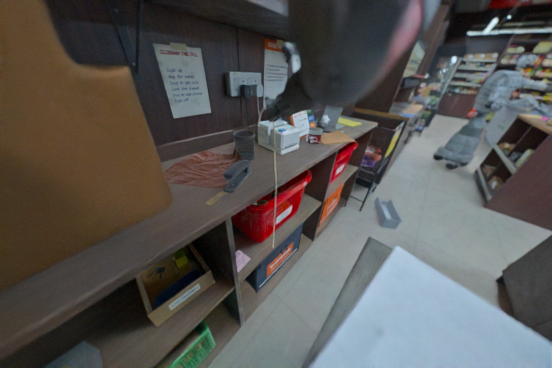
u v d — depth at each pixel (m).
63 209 0.287
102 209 0.329
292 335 0.944
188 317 0.586
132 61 0.481
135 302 0.613
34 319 0.241
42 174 0.255
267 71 0.849
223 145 0.805
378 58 0.133
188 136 0.685
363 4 0.101
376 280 0.304
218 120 0.756
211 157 0.690
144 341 0.529
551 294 0.876
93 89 0.265
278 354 0.878
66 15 0.381
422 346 0.233
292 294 1.116
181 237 0.369
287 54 0.349
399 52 0.166
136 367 0.484
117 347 0.515
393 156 2.088
